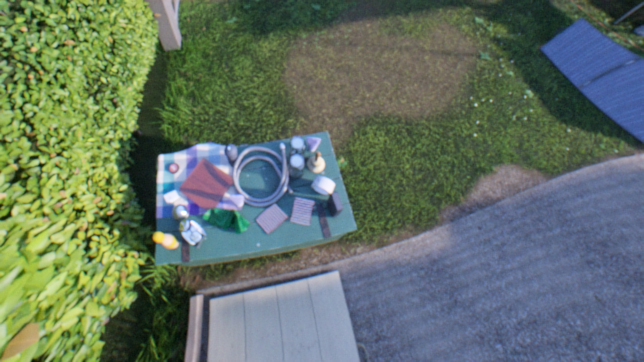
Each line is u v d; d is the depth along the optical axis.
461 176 1.686
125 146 1.549
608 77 2.047
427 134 1.950
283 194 1.187
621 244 1.397
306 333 1.100
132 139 1.787
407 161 1.803
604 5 3.109
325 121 2.052
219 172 1.233
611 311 1.235
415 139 1.925
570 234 1.402
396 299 1.203
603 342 1.176
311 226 1.079
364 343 1.099
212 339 1.083
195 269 1.291
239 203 1.095
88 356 0.981
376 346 1.094
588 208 1.496
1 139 0.824
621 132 1.861
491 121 1.991
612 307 1.243
